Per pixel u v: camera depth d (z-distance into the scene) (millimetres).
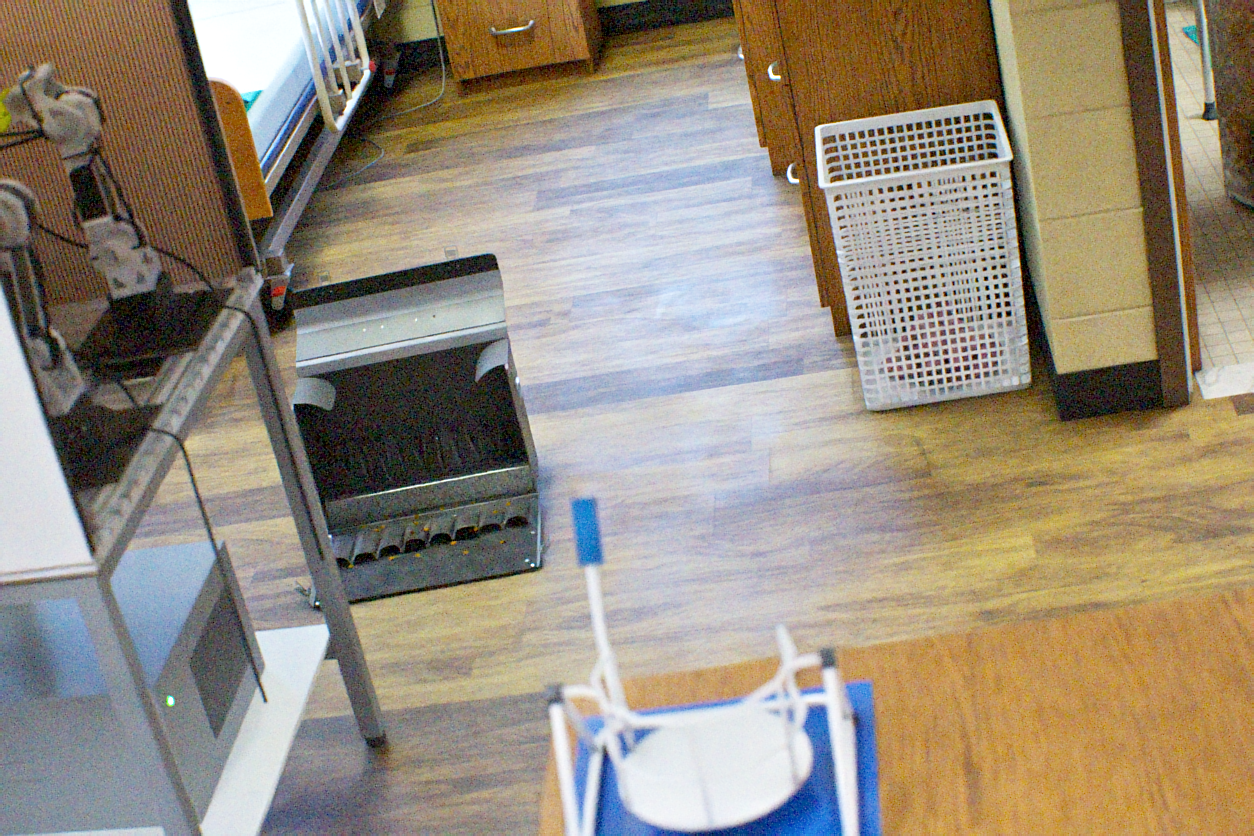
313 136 6728
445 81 6968
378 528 4271
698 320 4878
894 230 4472
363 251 5708
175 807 2680
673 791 2001
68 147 2889
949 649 2195
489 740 3545
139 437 2702
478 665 3761
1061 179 3896
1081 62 3790
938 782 1999
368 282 4349
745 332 4770
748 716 2086
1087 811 1910
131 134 3170
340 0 5889
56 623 3199
